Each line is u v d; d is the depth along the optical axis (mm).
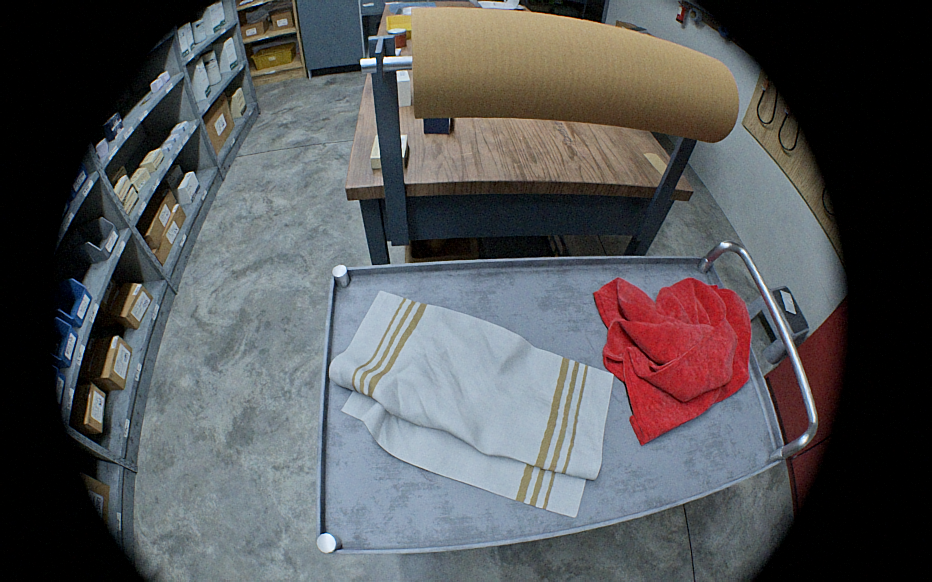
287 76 3018
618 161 813
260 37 2590
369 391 507
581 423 525
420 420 512
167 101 1586
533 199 840
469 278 670
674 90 423
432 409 501
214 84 1985
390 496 474
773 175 1603
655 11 2226
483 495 478
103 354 1197
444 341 596
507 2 1643
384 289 653
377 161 743
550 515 463
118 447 1109
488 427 525
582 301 650
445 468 494
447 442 513
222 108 2108
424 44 386
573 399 551
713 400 525
